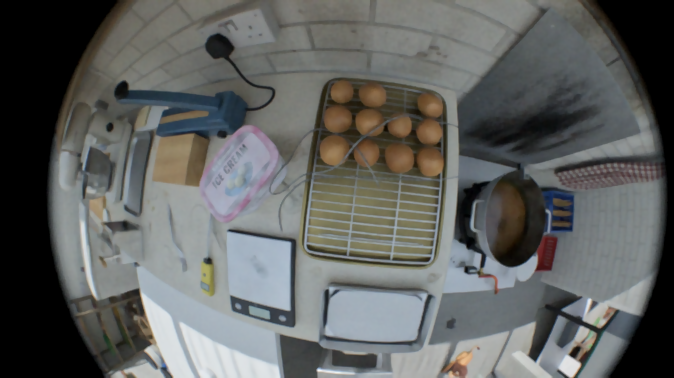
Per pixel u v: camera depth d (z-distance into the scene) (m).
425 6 0.183
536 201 0.516
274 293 0.337
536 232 0.508
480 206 0.517
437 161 0.312
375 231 0.368
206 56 0.282
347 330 0.344
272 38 0.242
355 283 0.364
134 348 0.696
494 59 0.246
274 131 0.383
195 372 0.415
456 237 0.703
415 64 0.332
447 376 1.171
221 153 0.296
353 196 0.353
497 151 0.662
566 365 0.869
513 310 1.206
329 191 0.373
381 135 0.379
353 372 0.753
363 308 0.346
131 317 0.994
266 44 0.288
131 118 0.400
